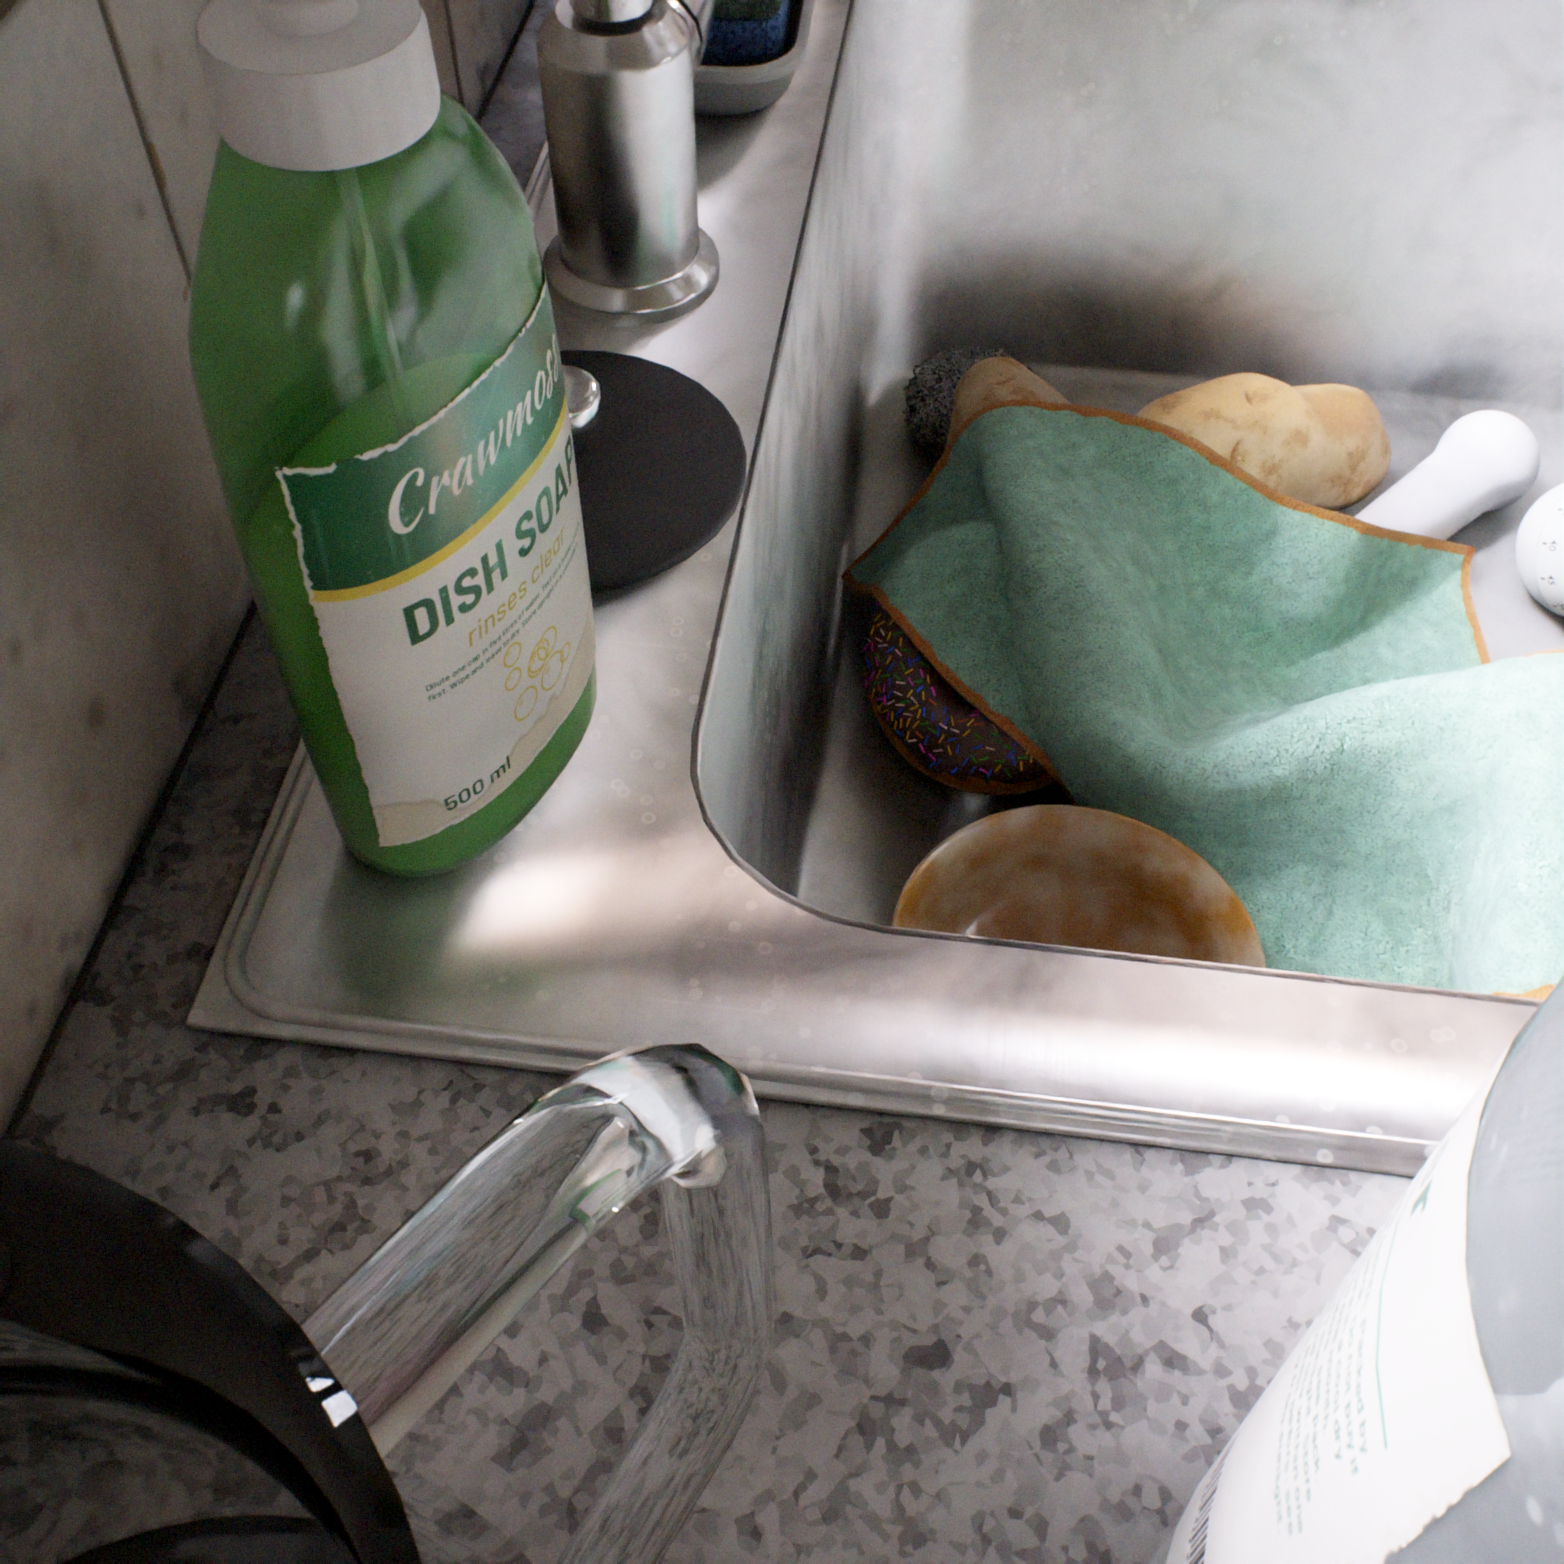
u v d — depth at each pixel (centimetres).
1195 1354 30.2
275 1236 31.5
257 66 23.6
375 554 28.5
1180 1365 30.1
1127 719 55.7
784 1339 30.3
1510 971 48.7
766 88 54.7
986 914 55.7
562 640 34.8
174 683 37.9
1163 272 72.7
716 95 54.8
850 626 66.9
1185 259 72.1
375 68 23.9
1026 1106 32.9
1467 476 67.8
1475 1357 12.6
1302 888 55.7
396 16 24.5
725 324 48.9
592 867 36.6
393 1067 33.8
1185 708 59.9
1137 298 73.8
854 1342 30.3
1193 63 65.9
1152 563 62.9
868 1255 31.4
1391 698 51.4
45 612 32.0
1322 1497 16.1
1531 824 48.8
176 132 35.2
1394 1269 15.0
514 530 31.1
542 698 34.9
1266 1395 20.6
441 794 33.7
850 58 60.2
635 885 36.3
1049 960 35.1
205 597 39.0
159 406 35.7
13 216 29.5
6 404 29.9
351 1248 31.4
